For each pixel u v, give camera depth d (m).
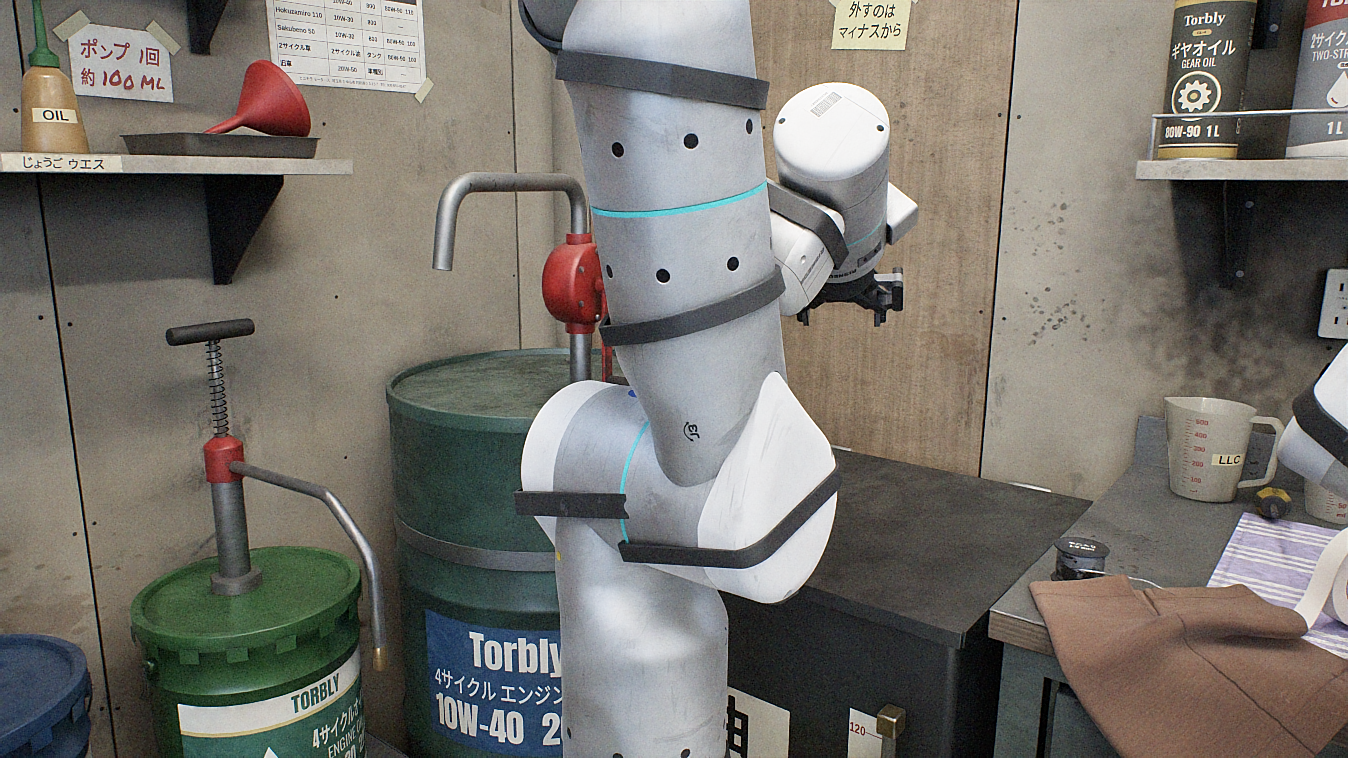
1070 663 0.795
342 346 1.620
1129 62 1.249
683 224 0.489
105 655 1.376
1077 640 0.802
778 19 1.568
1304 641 0.775
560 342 2.025
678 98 0.465
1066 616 0.825
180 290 1.390
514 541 1.386
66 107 1.127
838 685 1.015
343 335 1.618
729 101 0.474
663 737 0.630
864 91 0.778
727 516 0.538
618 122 0.475
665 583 0.642
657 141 0.473
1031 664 0.867
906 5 1.424
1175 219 1.245
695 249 0.495
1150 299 1.280
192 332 1.249
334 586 1.363
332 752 1.326
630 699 0.622
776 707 1.074
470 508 1.393
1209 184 1.213
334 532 1.658
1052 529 1.179
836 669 1.013
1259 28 1.147
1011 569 1.057
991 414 1.448
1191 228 1.235
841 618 0.998
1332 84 1.010
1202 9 1.074
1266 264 1.188
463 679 1.464
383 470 1.723
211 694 1.216
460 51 1.731
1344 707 0.697
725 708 0.676
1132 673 0.770
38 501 1.279
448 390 1.561
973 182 1.406
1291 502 1.073
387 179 1.645
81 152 1.145
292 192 1.508
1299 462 0.625
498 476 1.368
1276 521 1.079
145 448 1.381
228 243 1.399
